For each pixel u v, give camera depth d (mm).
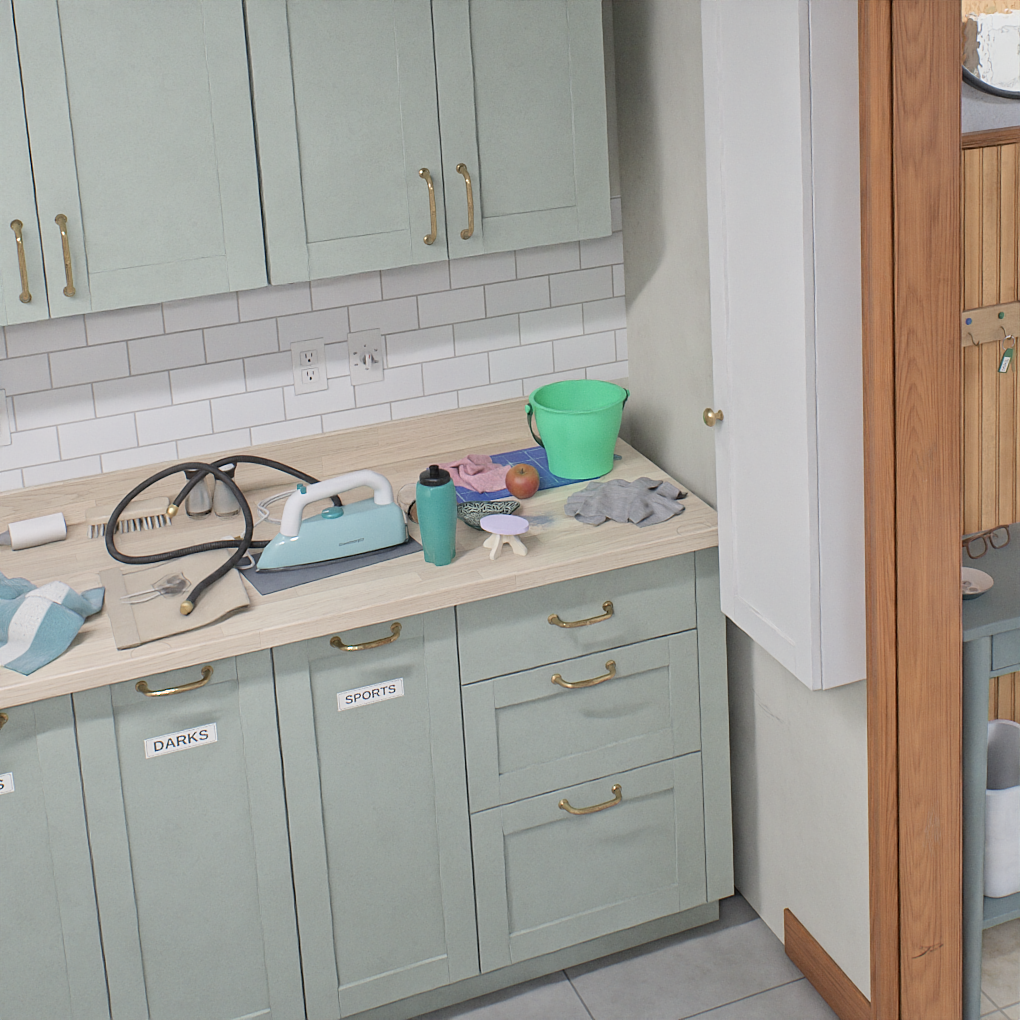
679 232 3232
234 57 2795
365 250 2944
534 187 3055
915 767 2700
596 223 3108
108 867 2693
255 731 2750
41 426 3111
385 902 2910
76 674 2569
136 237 2794
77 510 3147
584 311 3503
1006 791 2917
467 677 2883
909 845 2725
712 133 2775
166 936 2763
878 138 2484
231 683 2727
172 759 2711
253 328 3234
